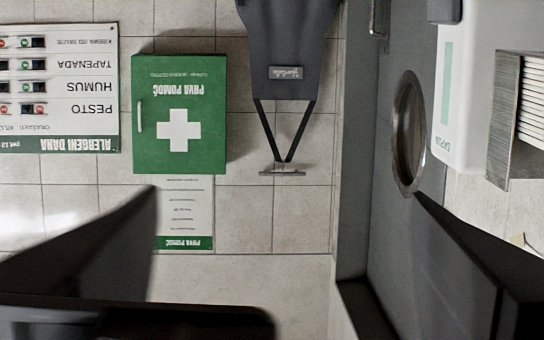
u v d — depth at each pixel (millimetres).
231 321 106
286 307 2330
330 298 2306
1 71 2046
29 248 131
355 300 2043
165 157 2033
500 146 589
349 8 1982
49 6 2030
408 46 1691
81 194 2184
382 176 1982
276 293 2314
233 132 2168
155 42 2082
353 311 1964
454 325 141
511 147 567
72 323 105
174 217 2220
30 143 2116
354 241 2163
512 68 560
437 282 155
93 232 142
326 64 2134
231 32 2091
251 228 2251
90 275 127
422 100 1567
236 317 106
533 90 541
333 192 2239
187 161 2041
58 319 104
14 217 2187
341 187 2115
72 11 2039
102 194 2188
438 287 154
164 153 2030
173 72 1973
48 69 2063
